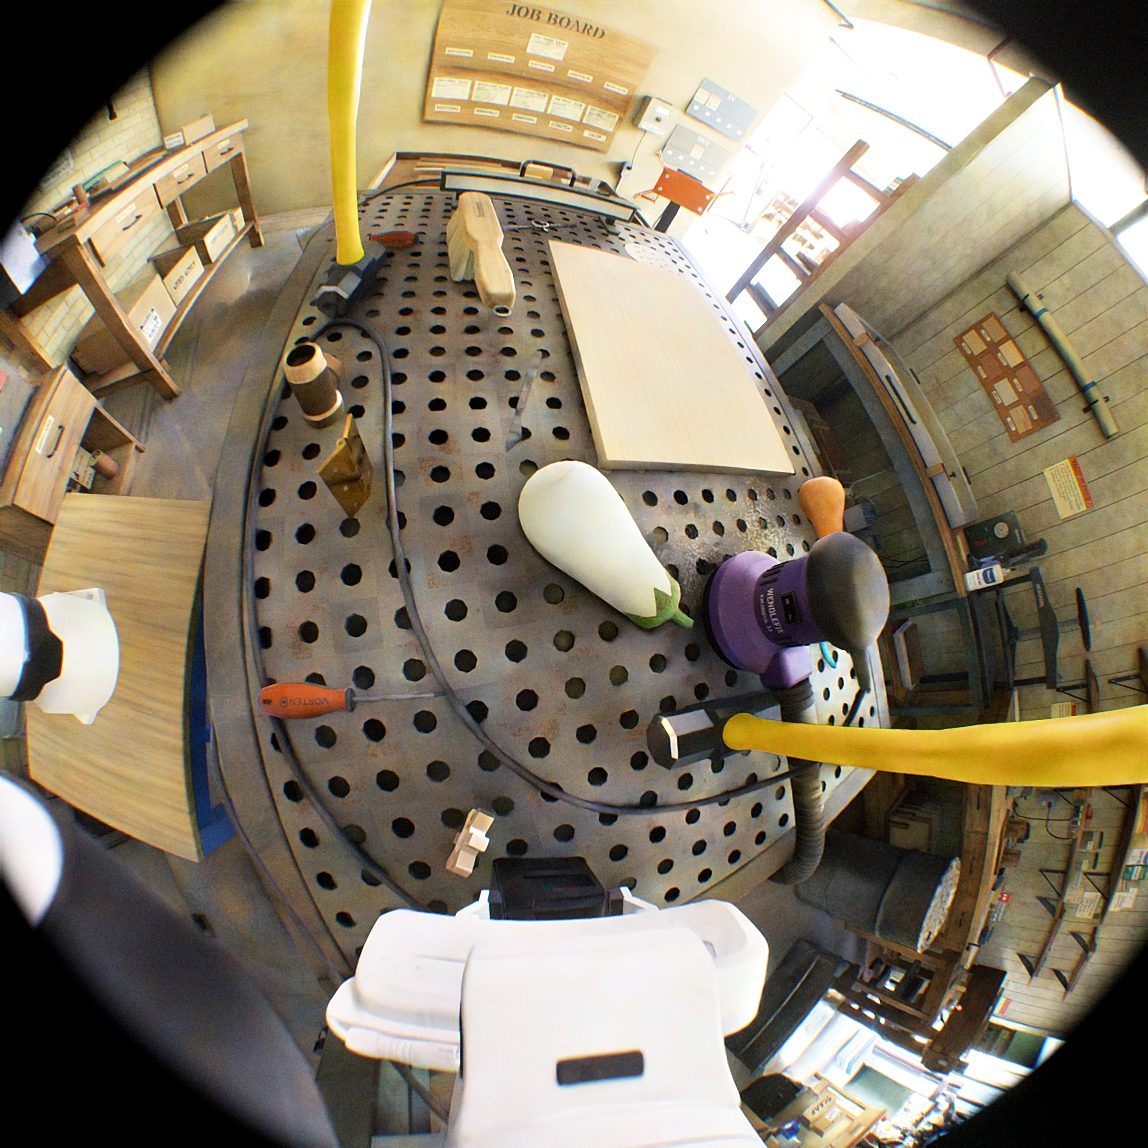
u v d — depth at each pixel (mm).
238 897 433
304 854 147
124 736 149
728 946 94
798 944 1008
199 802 191
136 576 207
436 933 100
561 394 346
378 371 277
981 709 860
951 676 1270
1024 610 943
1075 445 602
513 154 1267
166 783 164
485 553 271
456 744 221
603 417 330
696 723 246
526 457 309
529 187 410
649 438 344
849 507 1681
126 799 120
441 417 289
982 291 779
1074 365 472
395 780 251
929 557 979
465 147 1133
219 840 198
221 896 400
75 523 154
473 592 259
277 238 1095
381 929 92
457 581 256
